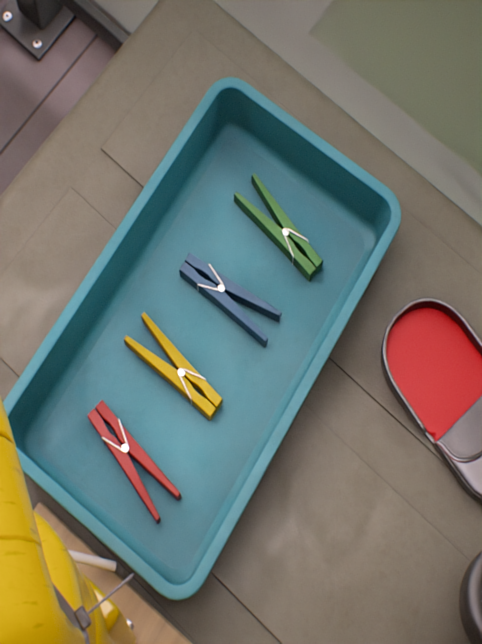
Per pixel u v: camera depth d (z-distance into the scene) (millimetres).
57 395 628
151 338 644
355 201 664
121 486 611
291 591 595
